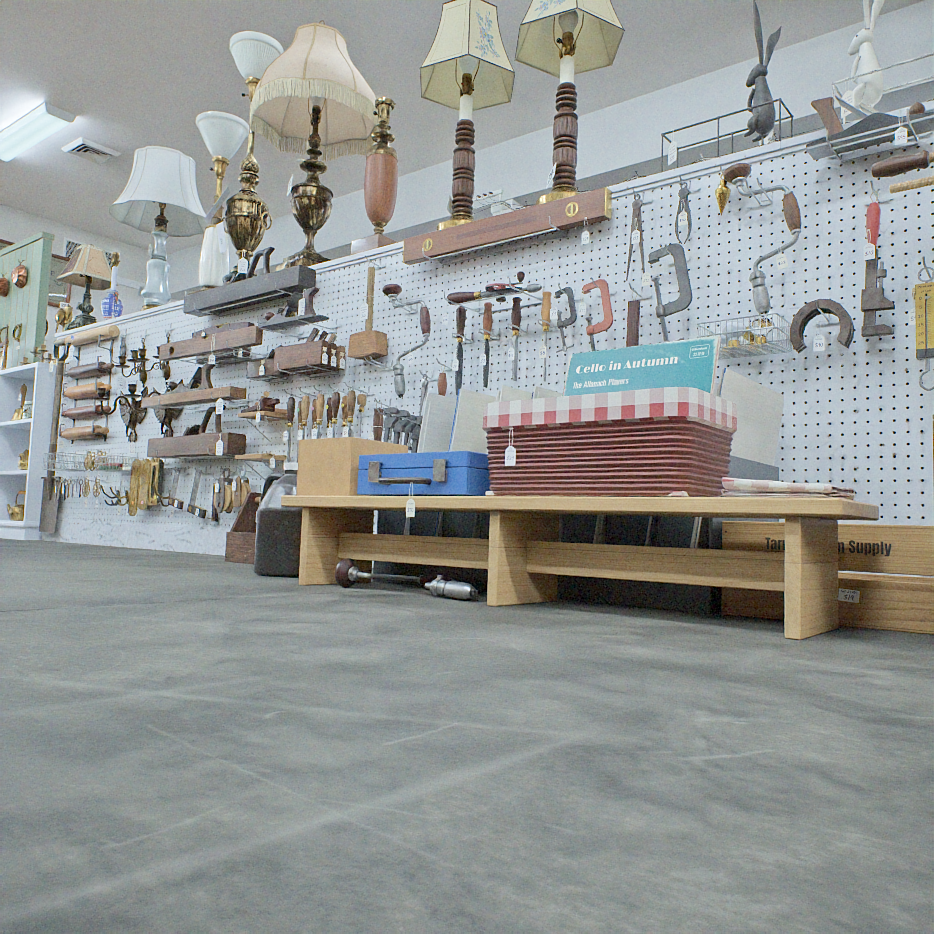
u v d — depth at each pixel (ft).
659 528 5.045
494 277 7.821
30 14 16.691
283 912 0.955
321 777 1.465
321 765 1.537
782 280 6.075
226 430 10.365
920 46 15.280
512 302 7.656
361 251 9.138
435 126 20.781
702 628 4.015
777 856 1.175
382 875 1.065
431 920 0.948
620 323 6.909
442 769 1.539
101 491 12.248
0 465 14.321
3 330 17.294
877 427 5.576
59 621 3.446
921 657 3.266
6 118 21.149
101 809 1.268
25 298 16.732
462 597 5.052
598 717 2.014
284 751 1.622
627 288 6.896
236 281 10.087
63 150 22.900
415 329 8.422
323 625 3.619
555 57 8.243
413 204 23.397
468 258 8.032
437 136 21.311
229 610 4.082
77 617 3.599
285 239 27.044
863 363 5.668
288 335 9.496
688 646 3.350
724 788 1.483
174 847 1.132
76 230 29.043
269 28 16.884
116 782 1.399
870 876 1.116
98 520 12.227
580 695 2.276
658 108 18.663
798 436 5.902
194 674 2.385
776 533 4.614
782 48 16.951
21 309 16.808
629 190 6.946
